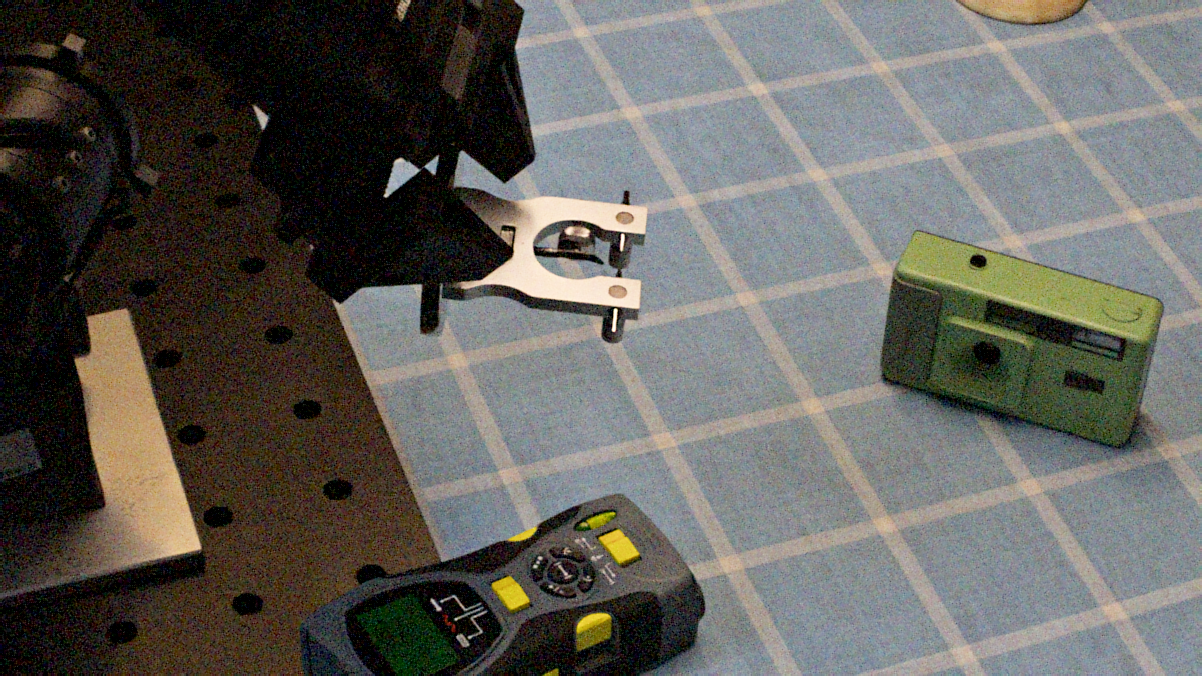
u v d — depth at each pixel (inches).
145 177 35.62
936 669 36.09
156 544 37.10
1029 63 48.55
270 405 40.17
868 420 40.27
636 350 41.44
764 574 37.51
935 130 46.63
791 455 39.57
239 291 42.38
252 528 37.98
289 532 37.94
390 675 33.74
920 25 49.45
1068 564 37.83
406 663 33.92
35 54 34.36
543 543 35.84
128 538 37.18
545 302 33.22
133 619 36.41
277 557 37.52
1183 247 44.11
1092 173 45.76
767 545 38.00
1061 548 38.10
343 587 37.08
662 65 48.01
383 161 30.31
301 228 31.16
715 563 37.67
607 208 34.47
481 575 35.29
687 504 38.64
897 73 48.08
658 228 44.01
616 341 33.88
